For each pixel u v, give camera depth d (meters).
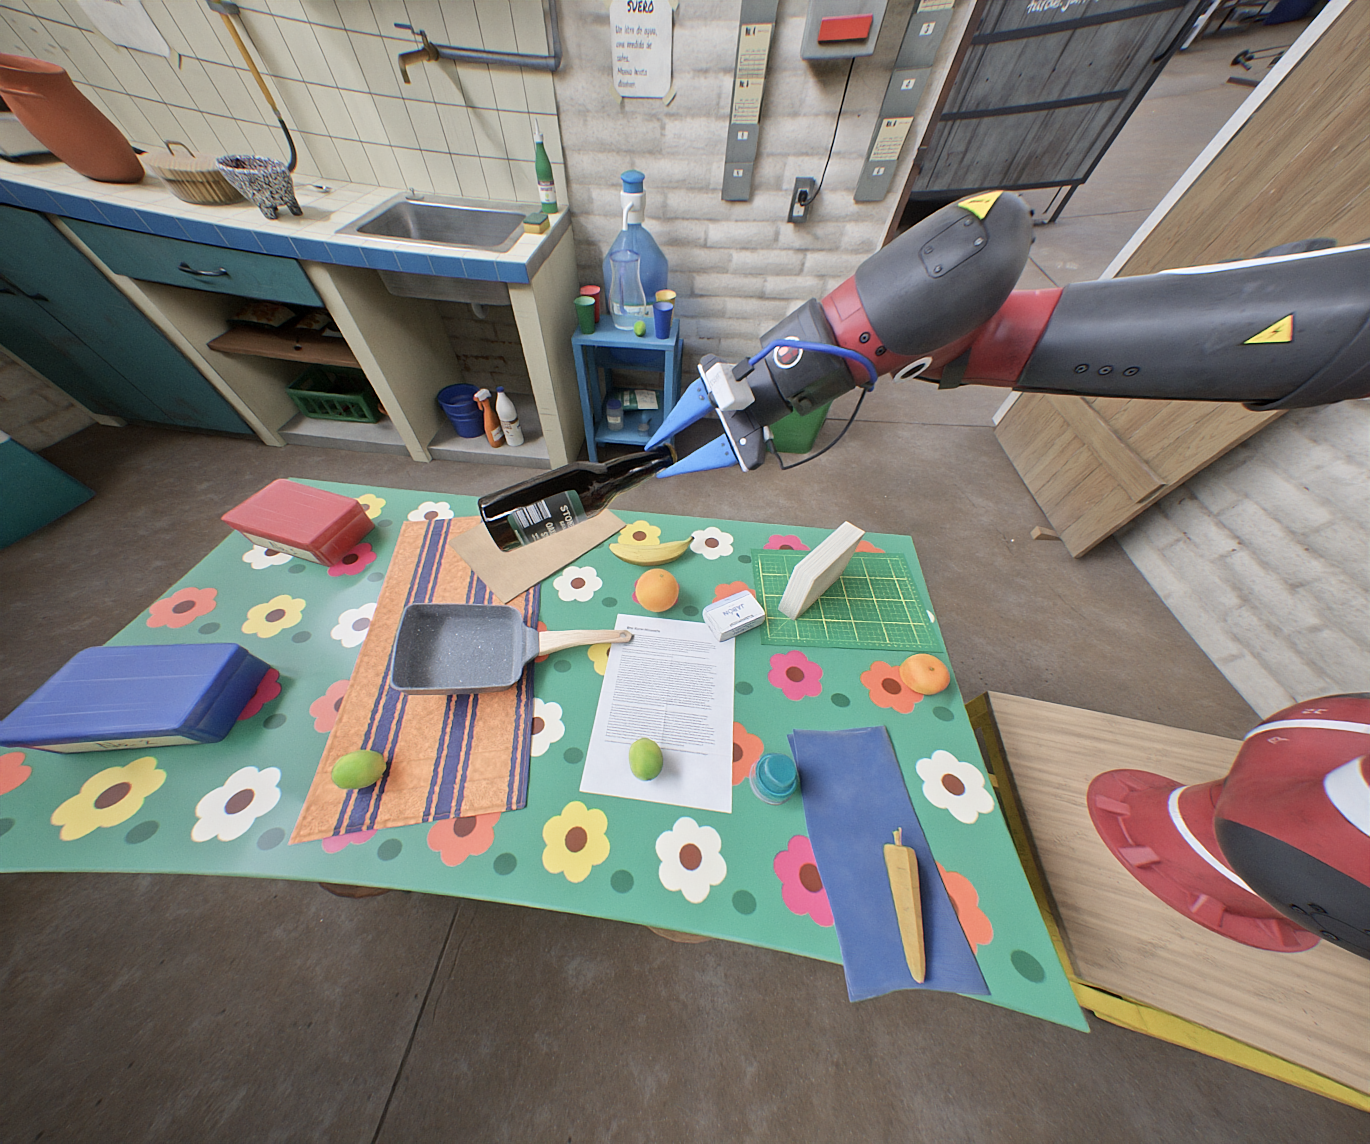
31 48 1.814
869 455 2.266
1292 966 0.686
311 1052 1.022
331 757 0.641
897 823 0.592
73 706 0.627
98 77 1.822
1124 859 0.732
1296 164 1.423
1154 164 4.807
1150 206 4.180
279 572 0.847
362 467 2.197
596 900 0.542
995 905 0.548
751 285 1.942
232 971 1.100
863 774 0.626
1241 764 0.534
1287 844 0.449
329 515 0.844
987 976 0.512
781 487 2.120
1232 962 0.682
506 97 1.621
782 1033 1.022
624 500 2.064
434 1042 1.018
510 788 0.613
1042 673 1.541
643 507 2.036
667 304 1.659
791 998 1.052
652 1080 0.983
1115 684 1.522
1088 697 1.493
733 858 0.568
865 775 0.626
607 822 0.591
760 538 0.904
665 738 0.657
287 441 2.285
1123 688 1.514
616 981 1.064
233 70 1.719
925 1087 0.991
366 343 1.775
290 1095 0.993
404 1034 1.027
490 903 1.150
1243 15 8.172
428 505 0.960
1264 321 0.364
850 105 1.544
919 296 0.343
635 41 1.498
